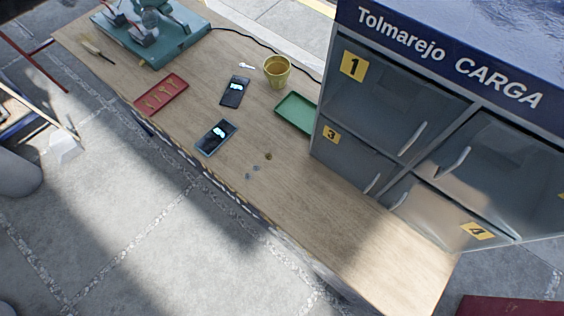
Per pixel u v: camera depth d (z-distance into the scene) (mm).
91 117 2031
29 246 1619
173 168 1840
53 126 1994
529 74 321
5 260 1585
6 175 1568
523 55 333
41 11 2565
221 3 2605
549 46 340
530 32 351
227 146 914
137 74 1058
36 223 1679
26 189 1719
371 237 780
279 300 1487
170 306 1476
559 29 353
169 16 1086
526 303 1097
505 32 351
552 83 314
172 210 1712
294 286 1517
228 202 1733
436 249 765
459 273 1542
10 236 1648
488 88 363
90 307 1476
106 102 2092
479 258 1577
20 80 2190
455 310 1462
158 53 1045
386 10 377
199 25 1114
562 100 317
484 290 1504
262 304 1478
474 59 348
